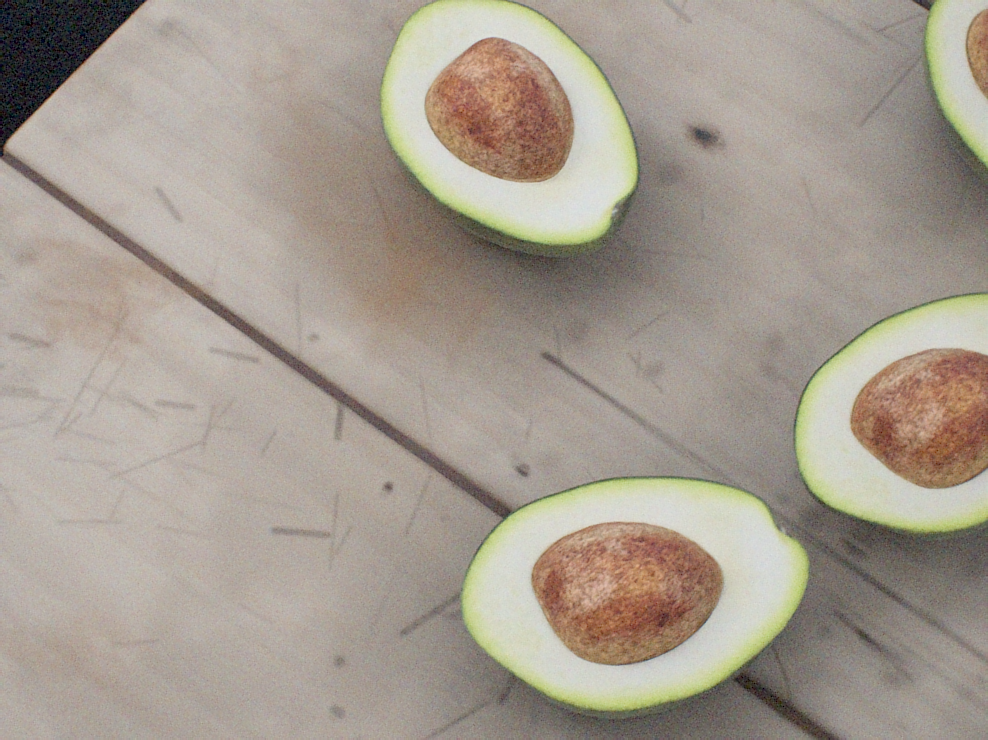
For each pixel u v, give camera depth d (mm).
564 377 789
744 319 798
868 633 751
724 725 738
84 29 1871
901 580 759
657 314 799
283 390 786
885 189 820
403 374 789
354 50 842
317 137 827
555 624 714
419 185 782
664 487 735
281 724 737
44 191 819
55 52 1861
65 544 762
